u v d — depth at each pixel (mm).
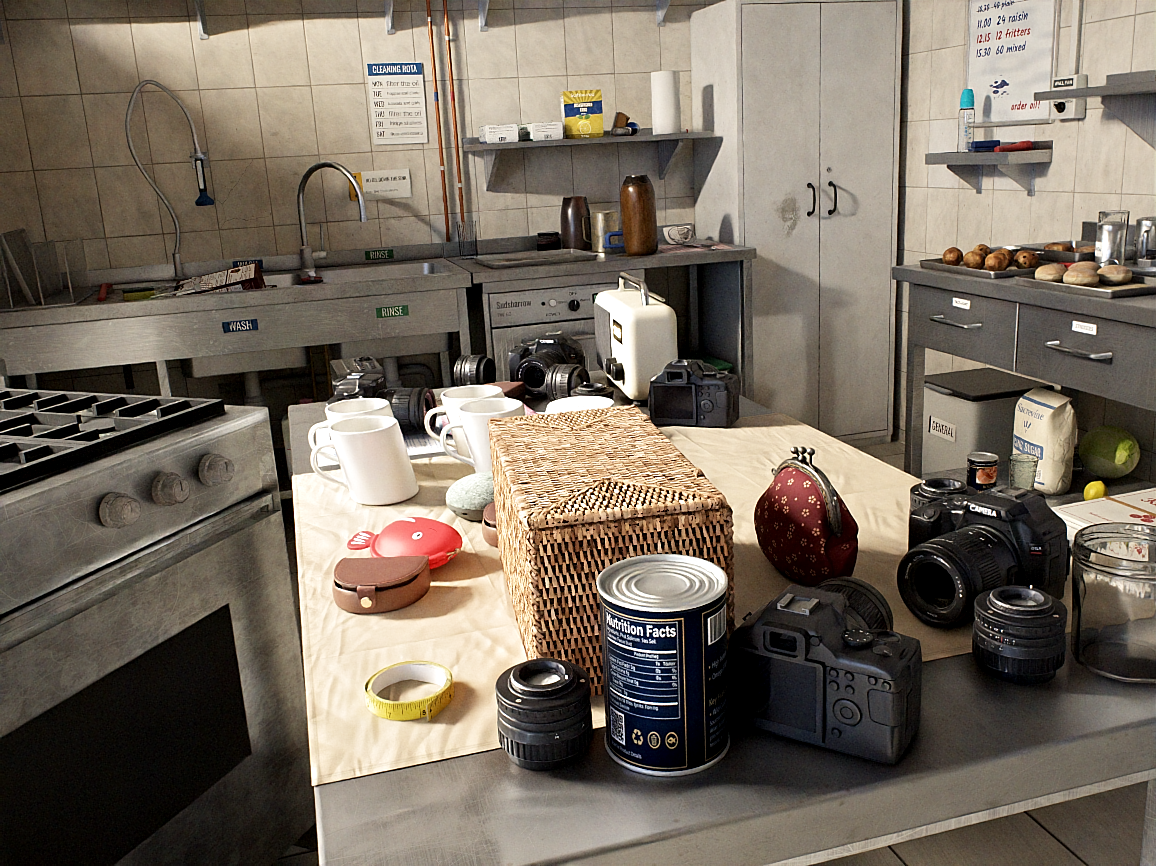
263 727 1805
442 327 3646
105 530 1513
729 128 4031
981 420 3425
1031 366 2639
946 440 3575
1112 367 2377
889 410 4445
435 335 3695
